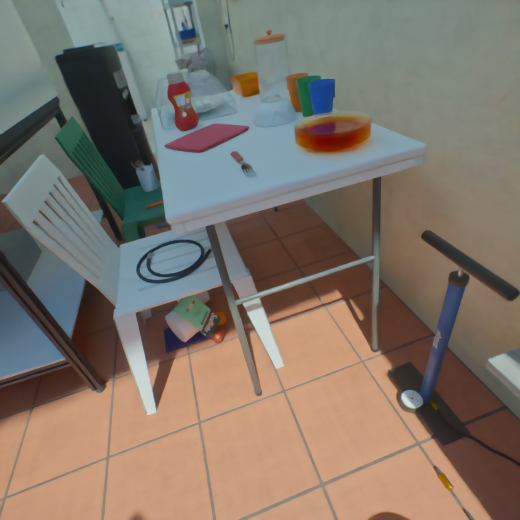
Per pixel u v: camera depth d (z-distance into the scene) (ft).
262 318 3.523
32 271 5.116
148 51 16.489
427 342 3.932
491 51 2.360
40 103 4.585
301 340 4.235
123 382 4.129
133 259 3.728
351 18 3.743
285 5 5.234
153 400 3.642
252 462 3.173
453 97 2.760
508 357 1.889
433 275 3.700
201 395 3.823
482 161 2.677
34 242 5.416
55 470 3.402
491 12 2.289
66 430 3.732
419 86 3.076
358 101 4.086
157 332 4.725
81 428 3.722
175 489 3.090
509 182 2.512
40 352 3.710
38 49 8.896
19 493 3.289
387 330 4.156
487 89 2.465
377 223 3.006
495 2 2.248
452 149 2.926
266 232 6.400
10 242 4.943
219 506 2.931
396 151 2.475
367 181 4.445
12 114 3.709
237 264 3.359
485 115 2.537
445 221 3.270
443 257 3.454
